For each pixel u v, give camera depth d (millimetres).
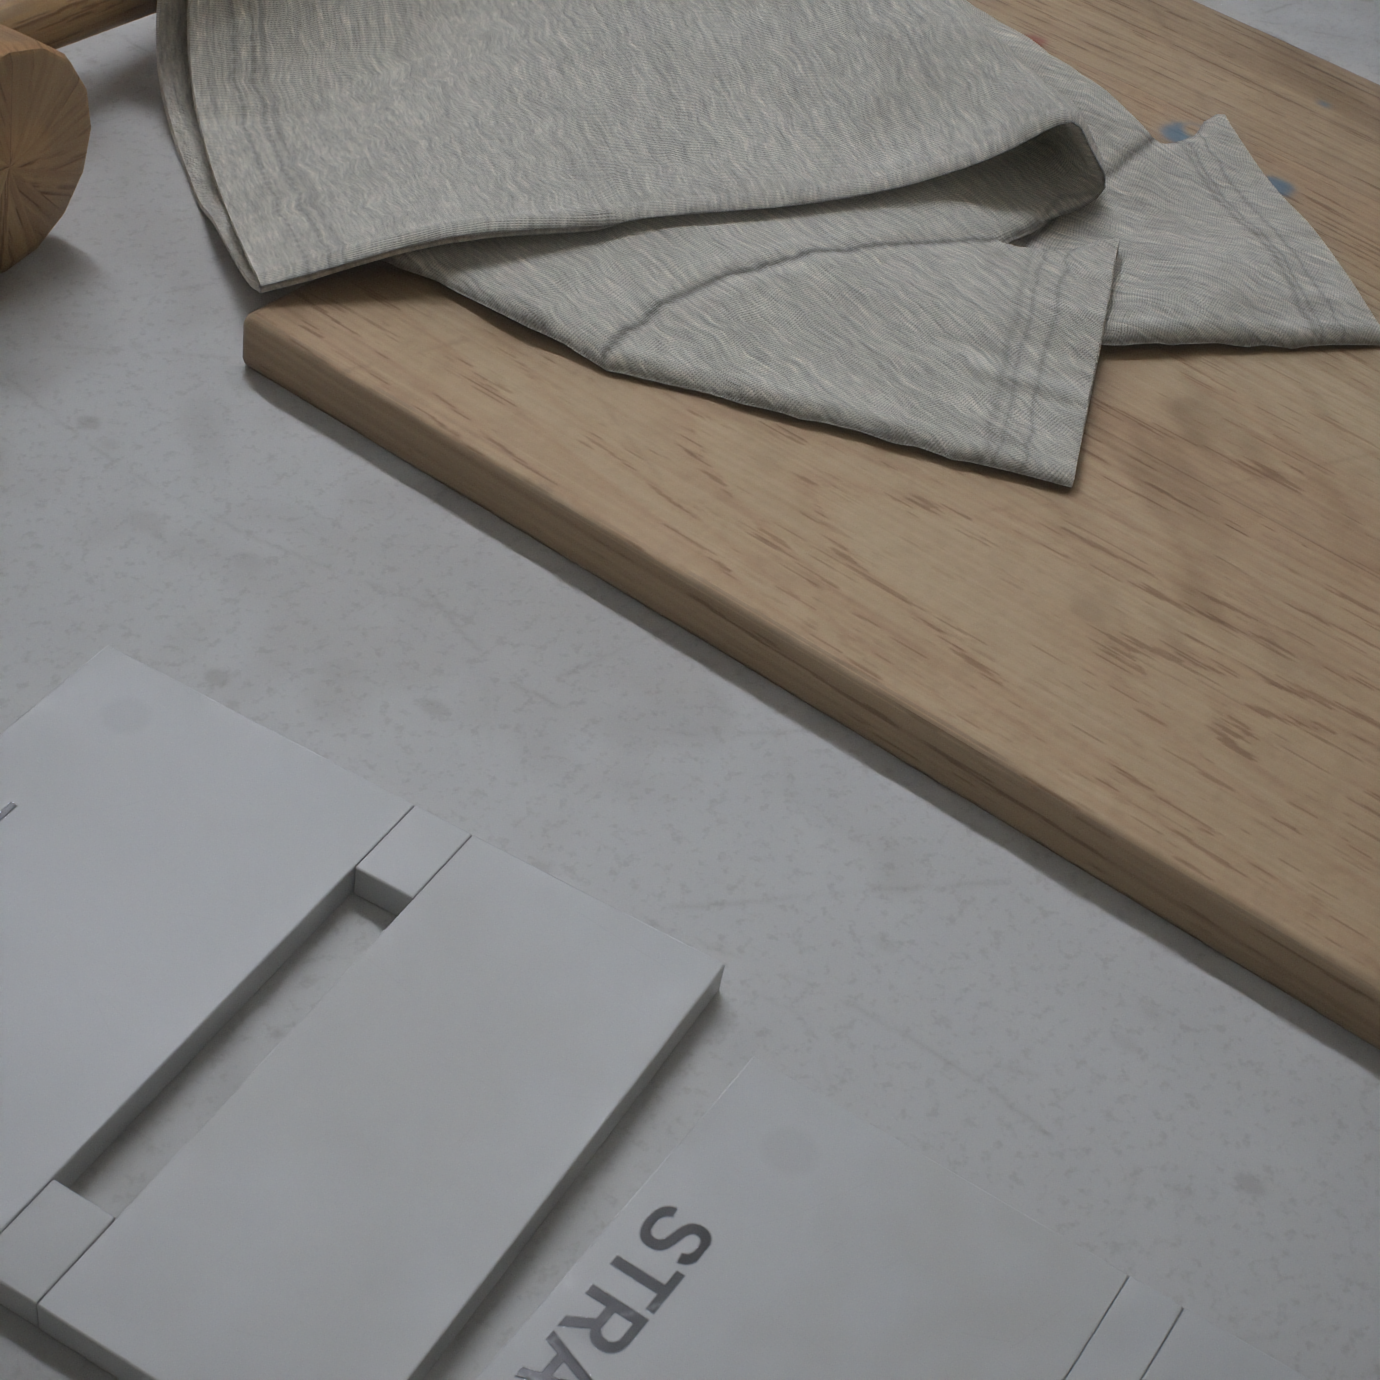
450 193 476
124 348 457
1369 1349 325
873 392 453
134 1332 293
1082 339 474
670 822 383
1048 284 486
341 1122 322
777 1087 338
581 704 400
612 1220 317
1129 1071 357
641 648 413
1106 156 533
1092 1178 341
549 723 396
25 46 443
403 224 465
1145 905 382
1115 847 380
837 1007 359
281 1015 342
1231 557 438
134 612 401
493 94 508
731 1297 310
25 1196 305
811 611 408
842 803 392
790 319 466
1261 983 375
